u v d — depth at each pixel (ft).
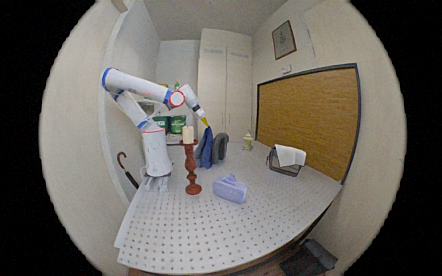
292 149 1.697
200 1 1.880
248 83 4.740
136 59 2.457
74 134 0.737
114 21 0.780
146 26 2.172
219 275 1.207
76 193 0.524
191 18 2.804
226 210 1.107
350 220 0.676
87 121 1.108
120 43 1.361
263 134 3.793
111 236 0.903
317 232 1.355
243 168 2.140
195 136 5.822
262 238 0.698
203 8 2.280
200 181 1.681
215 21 3.149
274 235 0.704
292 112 2.467
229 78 4.488
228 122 4.914
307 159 2.050
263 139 3.804
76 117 0.772
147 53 3.108
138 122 1.592
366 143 0.771
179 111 5.337
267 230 0.782
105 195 1.374
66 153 0.497
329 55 1.204
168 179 1.508
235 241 0.698
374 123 0.587
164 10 1.954
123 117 2.349
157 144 1.438
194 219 0.947
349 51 0.690
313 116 1.868
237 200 1.210
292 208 1.007
